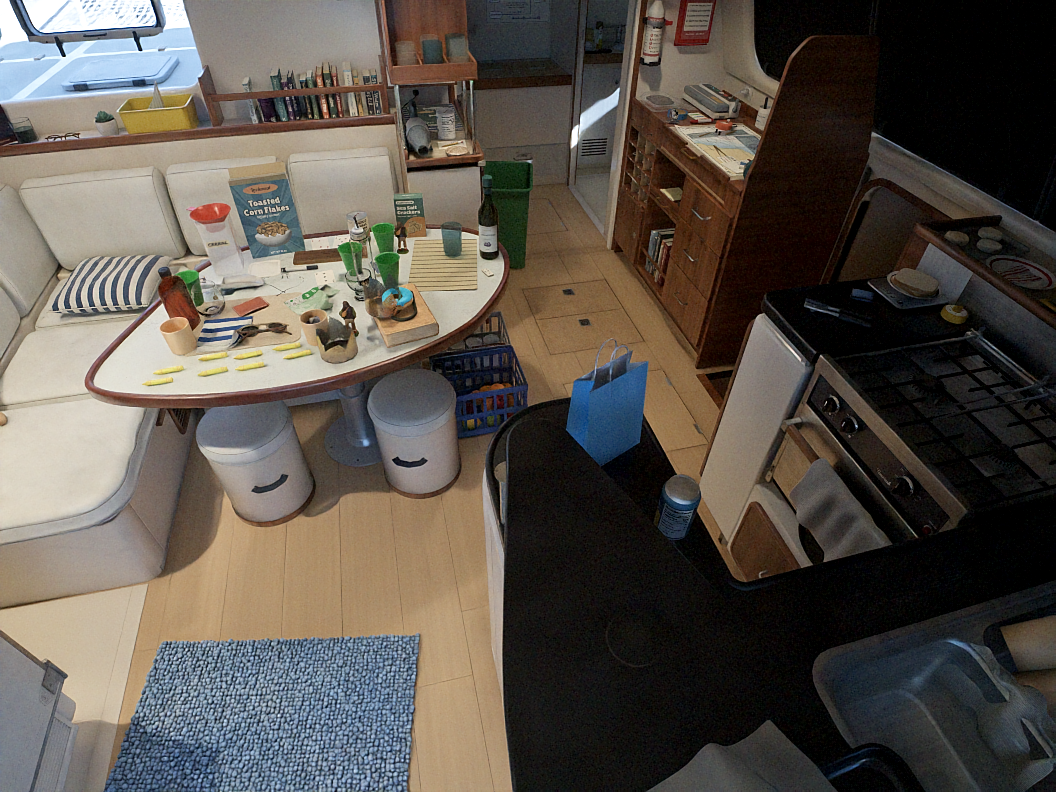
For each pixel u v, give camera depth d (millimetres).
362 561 2040
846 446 1416
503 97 3884
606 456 1178
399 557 2055
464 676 1762
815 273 2611
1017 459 1221
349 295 1985
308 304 1931
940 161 1965
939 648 952
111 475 1747
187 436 2394
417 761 1589
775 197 2284
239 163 2518
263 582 1971
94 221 2459
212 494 2233
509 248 3385
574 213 4032
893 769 632
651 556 841
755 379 1722
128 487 1769
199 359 1711
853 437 1386
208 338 1784
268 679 1722
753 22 2711
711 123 2820
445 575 2008
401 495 2250
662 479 1162
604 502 909
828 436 1458
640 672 720
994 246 1636
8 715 1251
